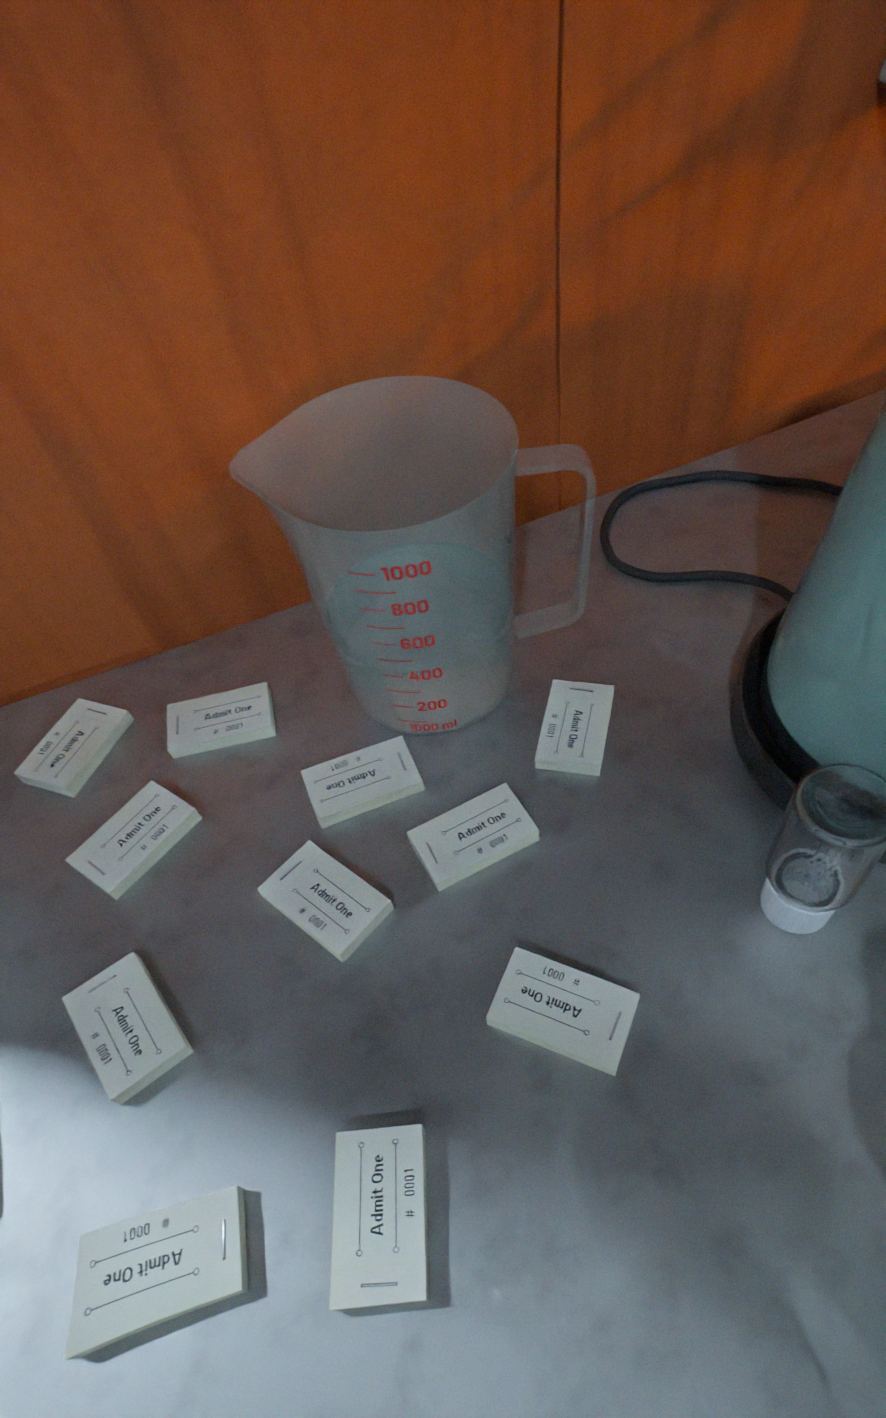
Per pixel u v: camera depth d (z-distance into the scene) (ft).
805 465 1.823
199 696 1.582
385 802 1.389
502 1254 0.995
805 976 1.158
